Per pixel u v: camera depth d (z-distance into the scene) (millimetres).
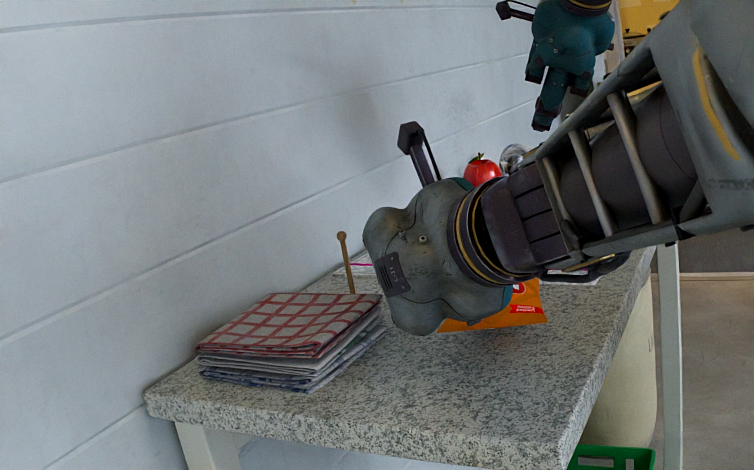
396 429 589
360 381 689
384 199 1283
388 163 1305
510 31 1967
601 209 338
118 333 743
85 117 711
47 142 668
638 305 1808
